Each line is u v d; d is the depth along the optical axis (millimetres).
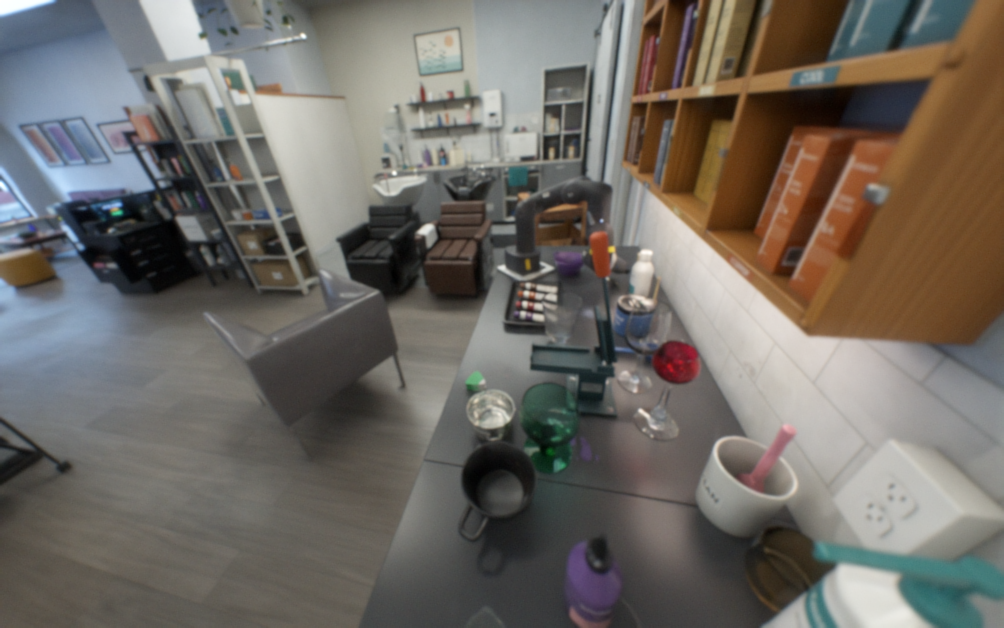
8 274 4222
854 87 422
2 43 4546
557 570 462
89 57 4625
